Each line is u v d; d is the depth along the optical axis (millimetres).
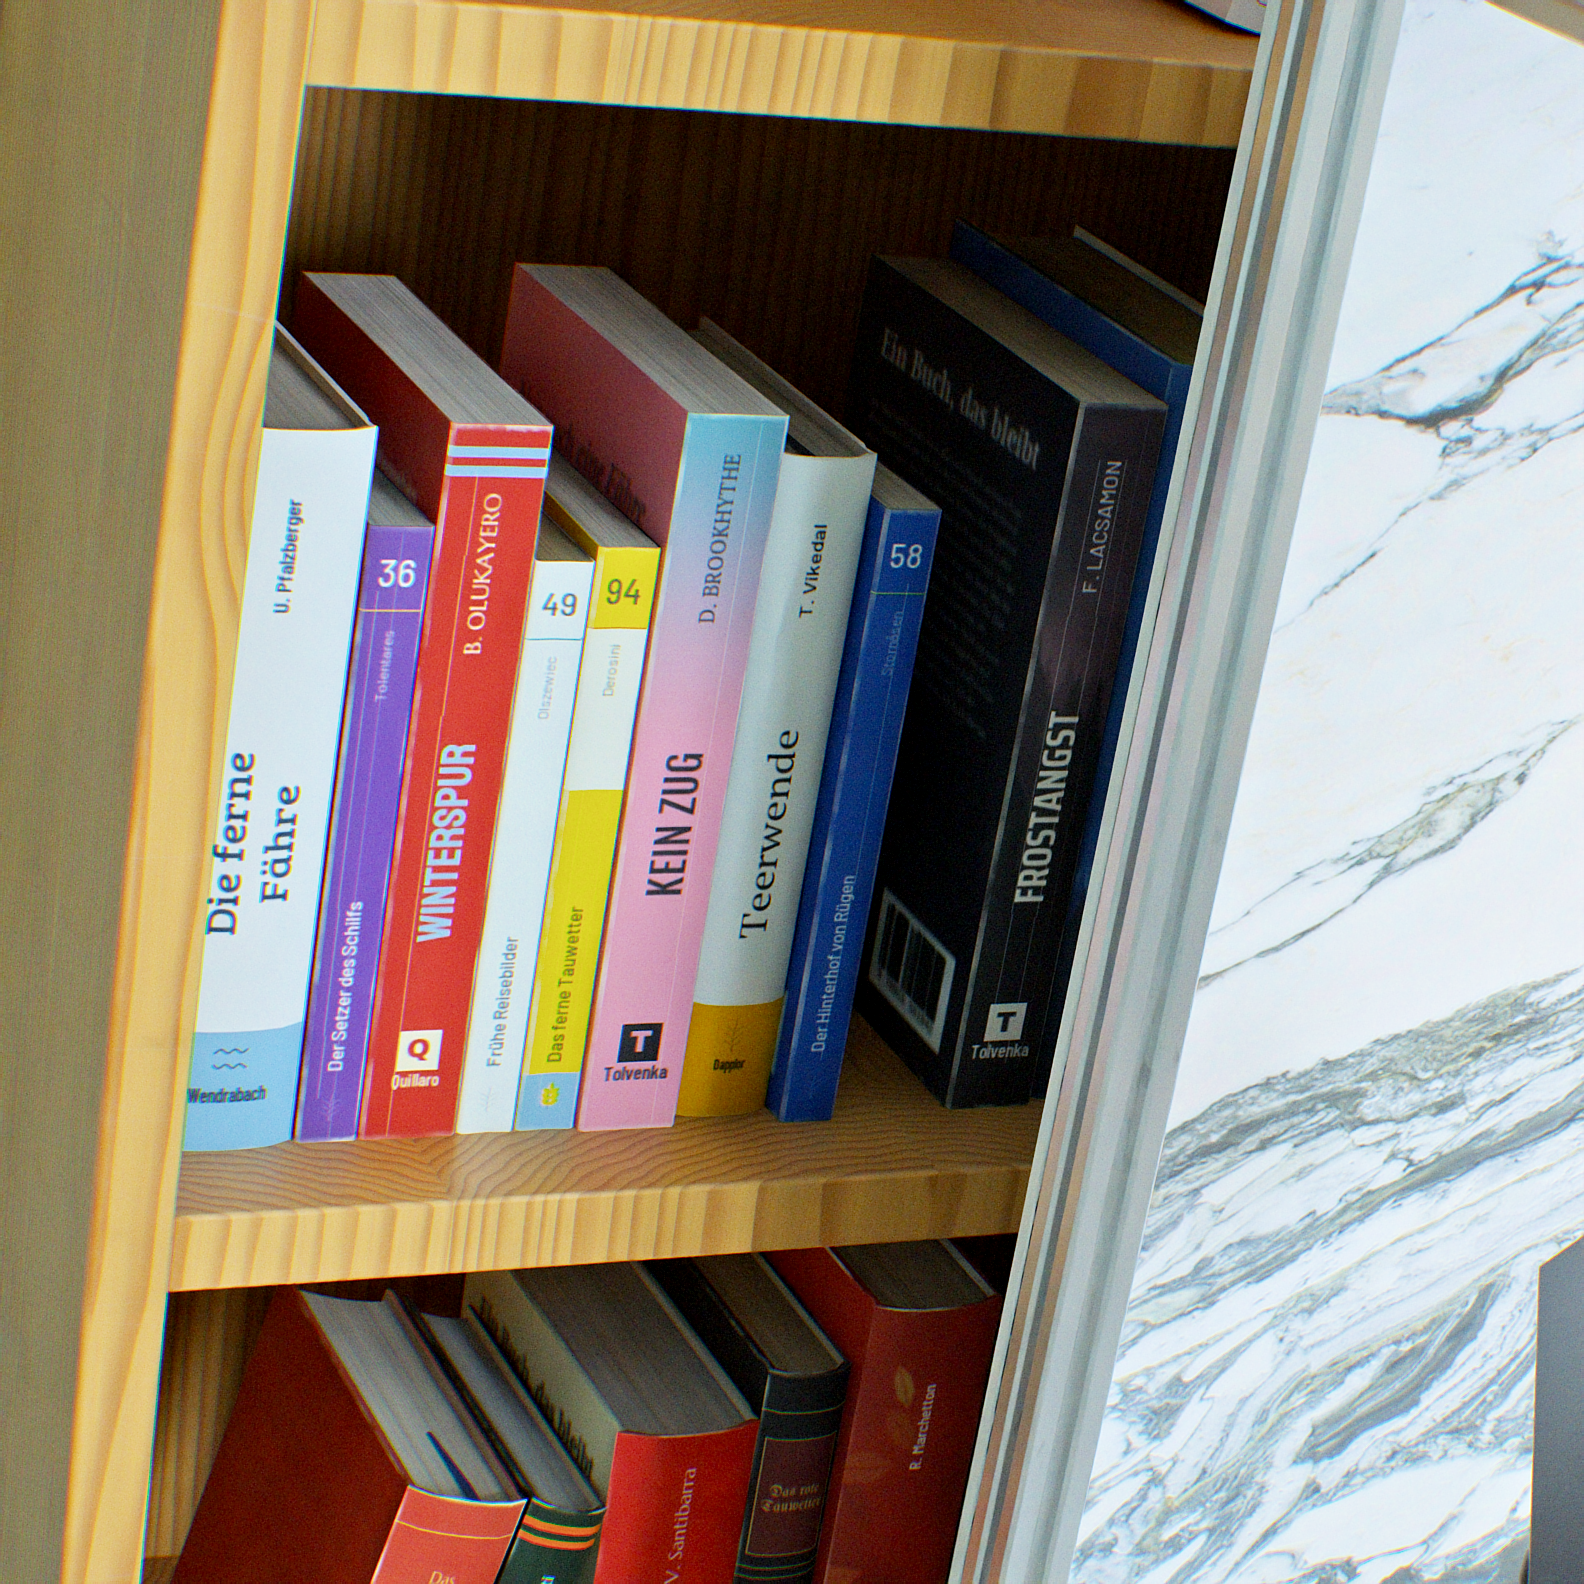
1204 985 968
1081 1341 977
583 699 1025
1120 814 933
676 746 1041
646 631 1025
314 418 975
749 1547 1173
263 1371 1200
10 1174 1047
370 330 1037
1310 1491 1055
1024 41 970
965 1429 1185
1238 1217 1004
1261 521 899
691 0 942
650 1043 1075
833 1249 1179
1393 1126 1014
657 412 1020
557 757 1028
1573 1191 1052
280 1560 1166
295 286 1222
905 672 1062
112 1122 966
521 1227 1040
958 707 1121
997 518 1099
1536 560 960
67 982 990
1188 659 904
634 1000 1067
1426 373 923
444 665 1001
